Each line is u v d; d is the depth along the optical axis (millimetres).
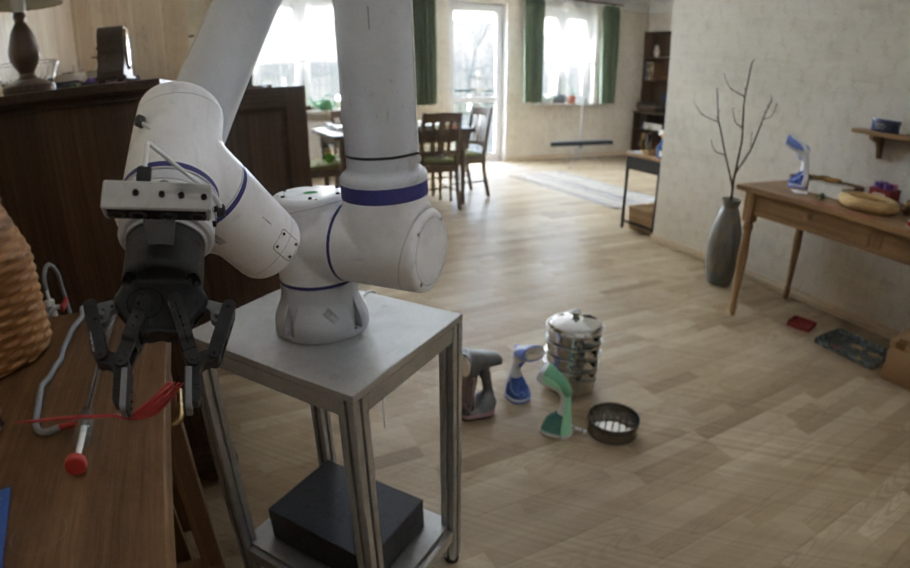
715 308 3138
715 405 2207
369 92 852
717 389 2321
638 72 8607
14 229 789
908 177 2489
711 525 1589
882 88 2515
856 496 1642
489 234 4533
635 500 1715
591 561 1490
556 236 4488
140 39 2677
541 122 8153
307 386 966
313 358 1034
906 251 2056
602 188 6324
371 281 1008
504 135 7982
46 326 846
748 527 1567
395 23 819
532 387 2371
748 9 3158
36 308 812
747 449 1926
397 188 914
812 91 2903
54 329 928
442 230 1034
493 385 2389
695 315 3048
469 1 7061
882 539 1452
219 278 2160
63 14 2297
